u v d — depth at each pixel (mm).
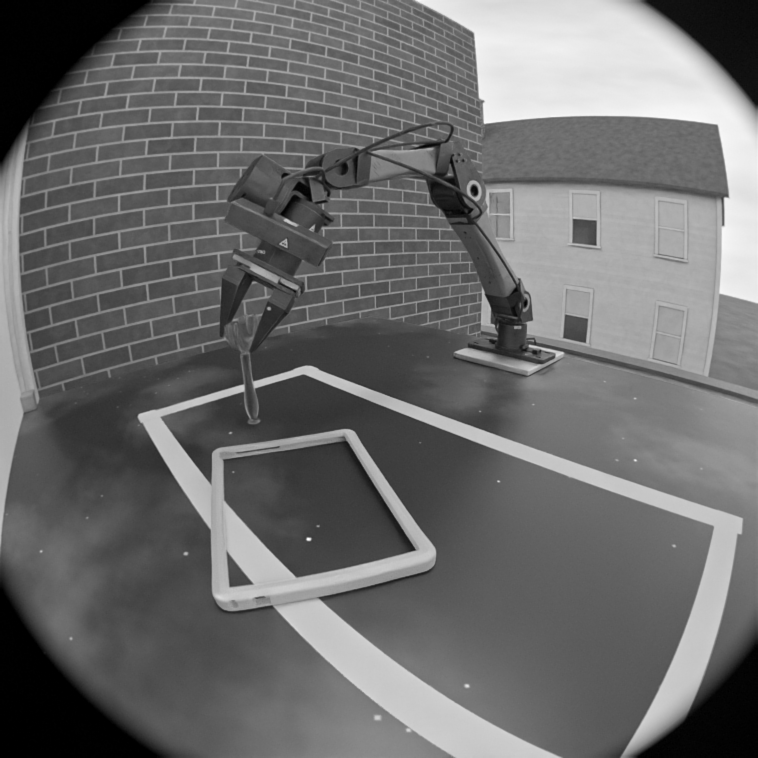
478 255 733
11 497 316
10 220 472
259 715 168
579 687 181
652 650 192
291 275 503
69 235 951
